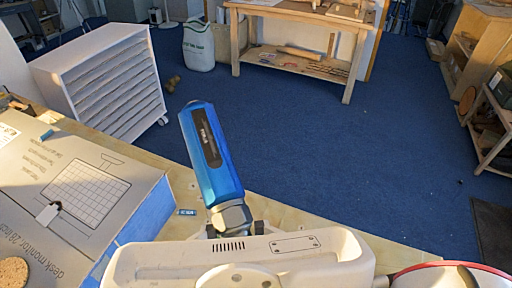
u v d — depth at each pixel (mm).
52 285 359
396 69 2910
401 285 141
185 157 1812
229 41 2662
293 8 1963
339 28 1911
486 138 1701
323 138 1967
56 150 598
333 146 1904
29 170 545
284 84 2540
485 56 2054
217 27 2606
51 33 3966
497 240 1284
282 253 182
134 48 1649
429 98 2458
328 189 1618
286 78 2630
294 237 202
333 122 2112
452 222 1404
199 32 2431
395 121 2144
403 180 1664
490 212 1429
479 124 1914
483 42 1995
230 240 204
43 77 1195
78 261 395
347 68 2409
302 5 2053
